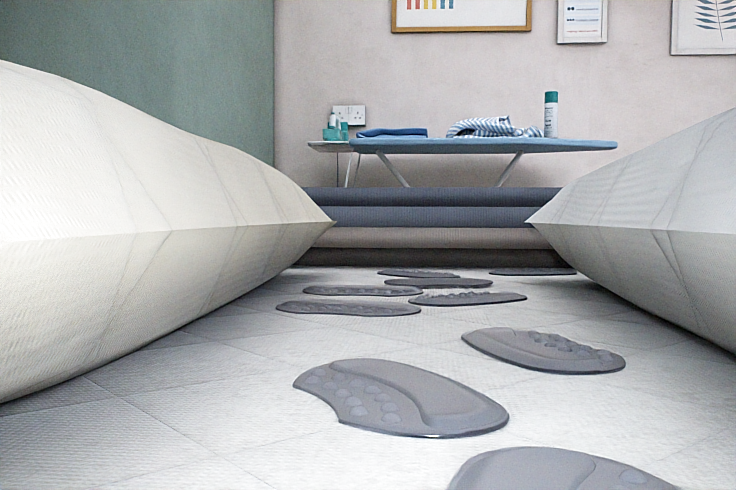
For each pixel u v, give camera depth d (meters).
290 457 0.165
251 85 2.715
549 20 2.988
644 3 2.948
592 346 0.310
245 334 0.337
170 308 0.261
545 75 3.000
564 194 0.551
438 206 0.804
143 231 0.183
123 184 0.187
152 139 0.240
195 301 0.298
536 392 0.228
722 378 0.249
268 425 0.190
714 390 0.232
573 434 0.184
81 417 0.197
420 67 3.048
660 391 0.230
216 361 0.274
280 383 0.239
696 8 2.923
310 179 3.116
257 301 0.468
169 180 0.235
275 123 3.119
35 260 0.127
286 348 0.302
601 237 0.388
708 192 0.233
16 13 1.173
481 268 0.782
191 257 0.253
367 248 0.811
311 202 0.637
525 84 3.009
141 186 0.201
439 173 3.061
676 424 0.193
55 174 0.147
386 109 3.070
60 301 0.153
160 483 0.149
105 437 0.180
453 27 3.012
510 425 0.191
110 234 0.158
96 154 0.178
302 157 3.115
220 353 0.290
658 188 0.299
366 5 3.058
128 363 0.270
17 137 0.140
